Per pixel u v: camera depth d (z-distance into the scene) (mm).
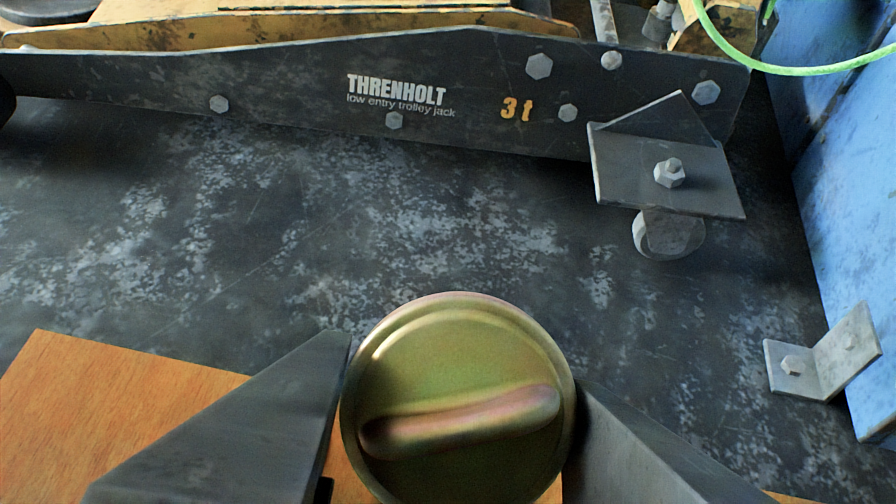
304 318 522
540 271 589
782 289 619
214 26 558
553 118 591
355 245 576
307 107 592
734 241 651
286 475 73
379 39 539
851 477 505
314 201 601
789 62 750
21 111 618
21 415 439
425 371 146
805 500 485
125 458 432
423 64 555
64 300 500
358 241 579
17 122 608
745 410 529
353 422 149
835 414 539
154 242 546
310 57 554
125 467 67
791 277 631
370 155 651
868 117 574
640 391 525
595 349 545
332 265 559
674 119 571
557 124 595
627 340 555
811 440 520
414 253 580
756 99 818
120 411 451
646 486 113
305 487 71
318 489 116
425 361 147
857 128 587
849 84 627
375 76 565
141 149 610
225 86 578
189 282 527
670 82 559
